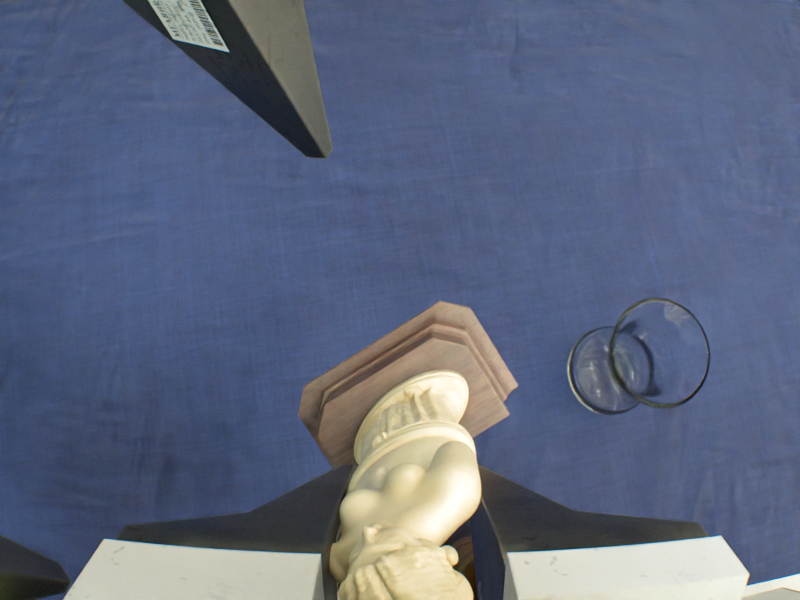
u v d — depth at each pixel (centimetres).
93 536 36.8
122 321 40.4
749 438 42.0
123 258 41.4
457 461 10.8
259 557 9.2
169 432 38.9
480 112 46.3
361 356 22.5
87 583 8.1
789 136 48.8
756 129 48.5
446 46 47.5
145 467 38.2
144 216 42.2
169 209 42.5
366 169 44.4
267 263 42.2
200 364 40.2
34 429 38.0
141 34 45.8
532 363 42.0
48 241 41.2
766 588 39.3
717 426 42.0
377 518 10.4
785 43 51.6
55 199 42.0
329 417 19.8
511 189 44.9
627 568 8.8
